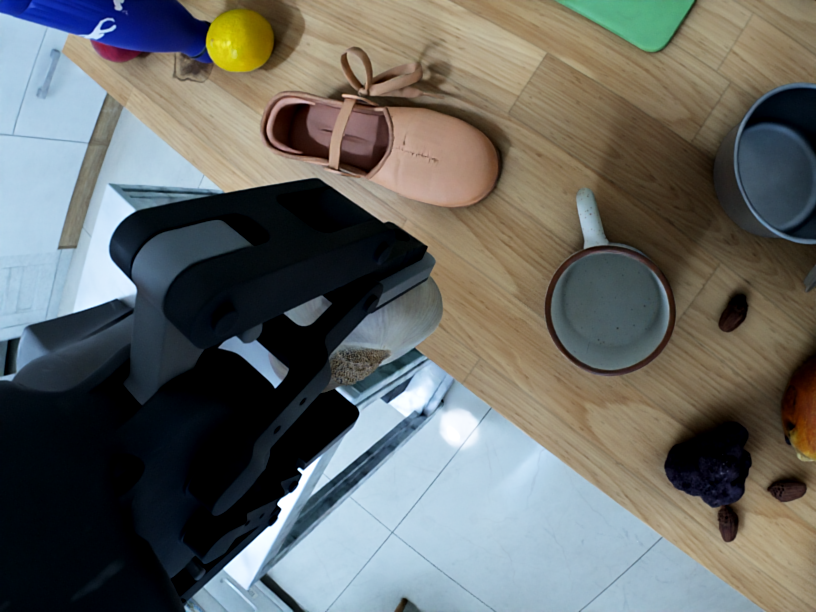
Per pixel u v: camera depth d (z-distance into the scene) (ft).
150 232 0.244
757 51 1.099
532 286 1.387
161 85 1.749
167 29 1.319
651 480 1.344
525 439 4.381
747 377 1.223
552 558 4.447
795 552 1.218
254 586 5.483
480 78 1.353
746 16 1.092
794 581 1.225
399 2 1.396
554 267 1.360
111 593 0.208
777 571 1.241
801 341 1.162
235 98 1.634
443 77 1.387
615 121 1.252
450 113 1.395
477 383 1.478
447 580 4.860
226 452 0.333
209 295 0.231
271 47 1.486
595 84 1.254
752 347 1.209
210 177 1.711
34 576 0.180
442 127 1.297
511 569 4.603
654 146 1.229
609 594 4.305
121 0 1.120
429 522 4.824
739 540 1.274
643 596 4.196
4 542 0.178
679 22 1.134
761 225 0.966
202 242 0.256
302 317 0.550
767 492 1.233
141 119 1.806
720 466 1.134
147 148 5.459
